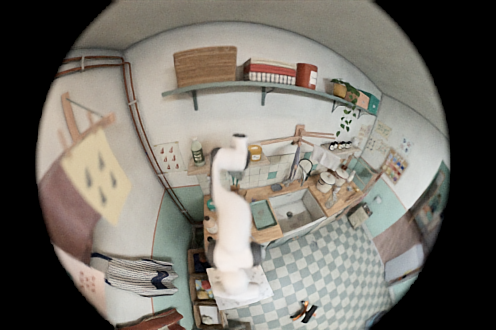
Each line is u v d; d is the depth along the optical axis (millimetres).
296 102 804
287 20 298
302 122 928
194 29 355
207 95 667
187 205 1313
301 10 172
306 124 948
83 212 106
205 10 214
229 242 283
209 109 729
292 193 1300
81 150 89
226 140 904
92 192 118
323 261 1144
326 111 890
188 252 1064
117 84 341
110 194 186
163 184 1000
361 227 1389
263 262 1302
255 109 794
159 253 628
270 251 1434
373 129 1165
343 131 1090
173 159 893
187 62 367
